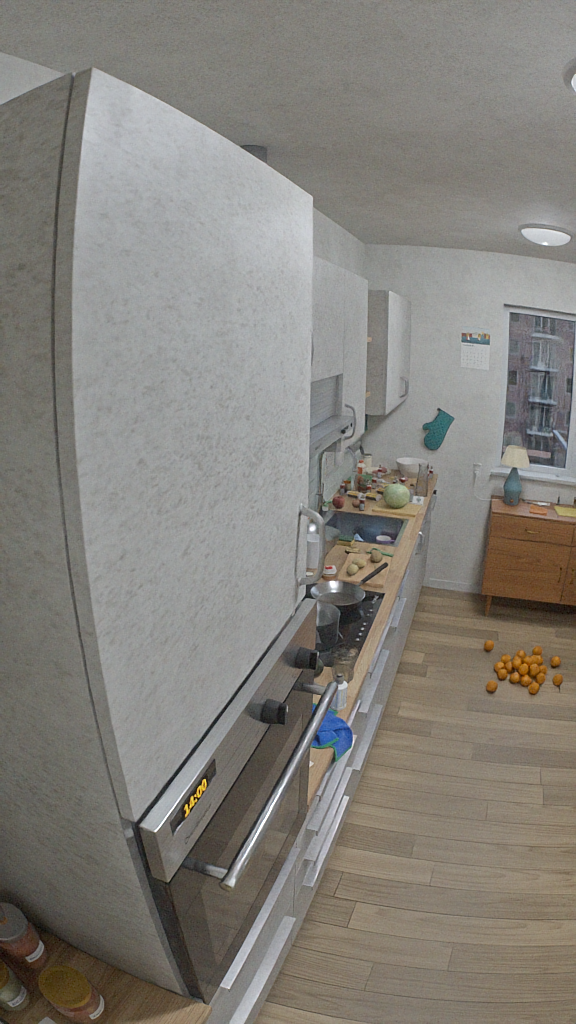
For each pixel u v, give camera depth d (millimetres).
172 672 585
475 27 666
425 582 4477
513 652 3498
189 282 517
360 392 2437
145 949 660
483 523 4181
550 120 1056
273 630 899
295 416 879
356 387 2350
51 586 448
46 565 442
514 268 3526
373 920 1686
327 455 3381
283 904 1265
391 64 915
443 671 3334
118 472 456
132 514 484
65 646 465
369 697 1994
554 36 610
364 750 2107
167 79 1004
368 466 4245
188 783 598
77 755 514
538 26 591
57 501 418
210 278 556
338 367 2029
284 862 1095
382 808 2283
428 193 2147
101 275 389
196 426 577
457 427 4036
